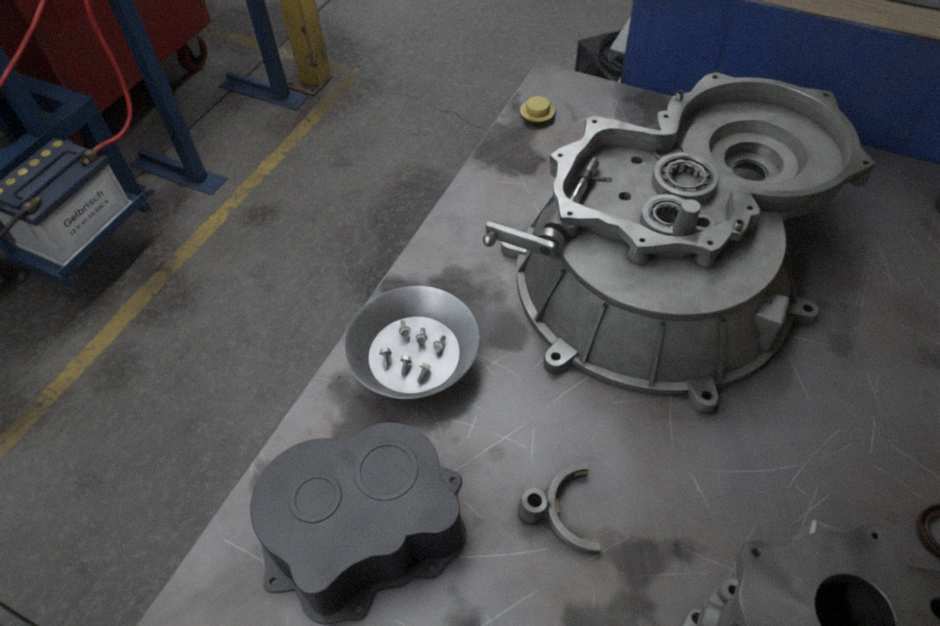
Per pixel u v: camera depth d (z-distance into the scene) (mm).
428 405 788
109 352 1816
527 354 825
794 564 508
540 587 667
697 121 918
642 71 1122
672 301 744
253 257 1999
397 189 2149
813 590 497
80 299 1924
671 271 768
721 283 757
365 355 812
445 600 663
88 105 1887
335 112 2380
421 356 814
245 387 1743
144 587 1461
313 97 2432
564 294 794
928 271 883
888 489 716
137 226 2084
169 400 1726
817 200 815
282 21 2723
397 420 777
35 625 1429
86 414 1709
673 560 679
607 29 2632
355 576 636
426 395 749
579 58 2108
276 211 2106
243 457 1630
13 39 1950
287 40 2644
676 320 742
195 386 1748
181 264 1990
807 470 730
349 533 632
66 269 1751
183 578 681
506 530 701
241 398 1724
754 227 804
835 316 846
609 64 1971
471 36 2628
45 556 1505
